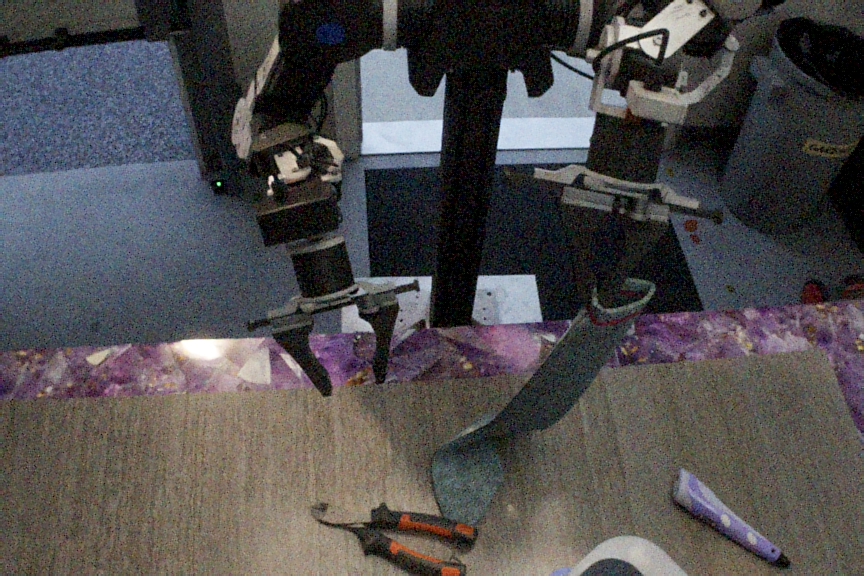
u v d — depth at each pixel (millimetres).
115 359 934
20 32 1629
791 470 872
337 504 834
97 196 2111
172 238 2023
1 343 1793
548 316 1908
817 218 2178
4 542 775
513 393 929
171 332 1841
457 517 820
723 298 1973
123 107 2355
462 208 933
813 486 859
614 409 920
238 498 832
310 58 728
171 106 2360
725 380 950
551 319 1903
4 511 798
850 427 910
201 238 2027
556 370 665
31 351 933
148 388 911
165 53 2538
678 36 493
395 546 784
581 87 2489
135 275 1942
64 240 2007
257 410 900
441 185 926
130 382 915
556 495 850
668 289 1976
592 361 665
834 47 1877
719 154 2324
